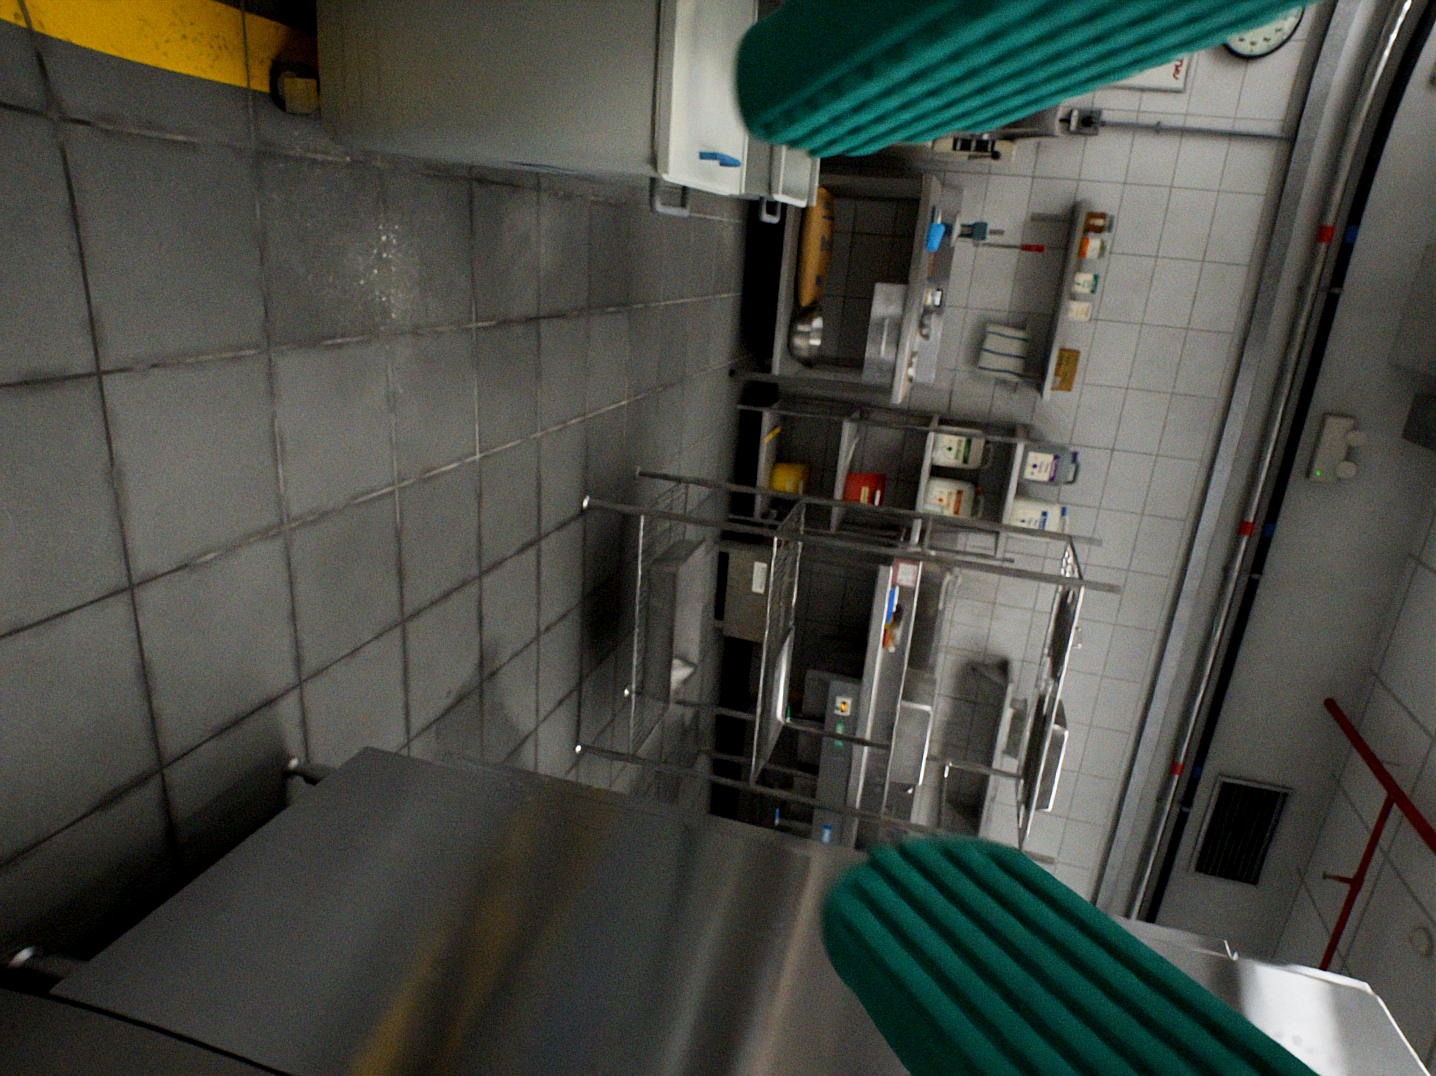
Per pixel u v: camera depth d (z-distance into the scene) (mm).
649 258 2881
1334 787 4394
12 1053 997
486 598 2201
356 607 1720
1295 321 3876
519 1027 1069
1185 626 4396
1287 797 4529
